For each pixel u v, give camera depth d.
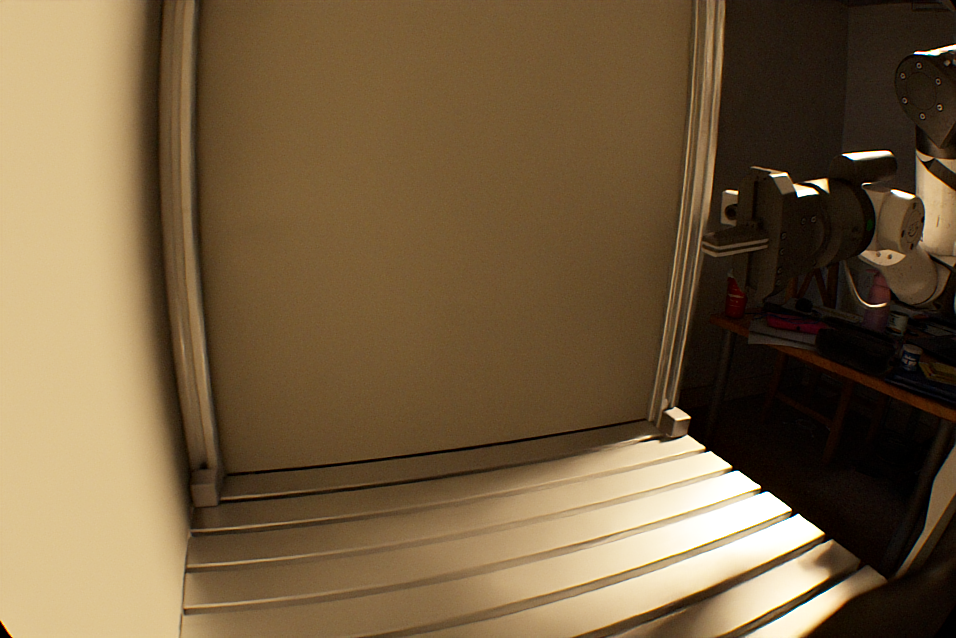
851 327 1.288
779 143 2.284
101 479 0.241
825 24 2.212
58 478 0.186
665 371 0.686
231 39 0.439
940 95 0.491
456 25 0.504
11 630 0.113
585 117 0.578
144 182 0.376
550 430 0.680
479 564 0.451
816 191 0.473
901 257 0.544
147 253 0.388
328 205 0.514
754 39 2.084
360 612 0.388
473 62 0.521
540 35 0.535
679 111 0.616
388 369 0.582
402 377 0.590
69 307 0.220
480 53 0.520
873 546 1.453
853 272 2.463
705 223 0.637
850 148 2.405
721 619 0.381
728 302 1.699
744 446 2.142
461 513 0.521
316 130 0.490
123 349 0.311
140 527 0.299
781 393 2.228
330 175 0.506
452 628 0.379
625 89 0.584
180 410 0.488
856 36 2.243
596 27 0.552
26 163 0.169
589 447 0.654
